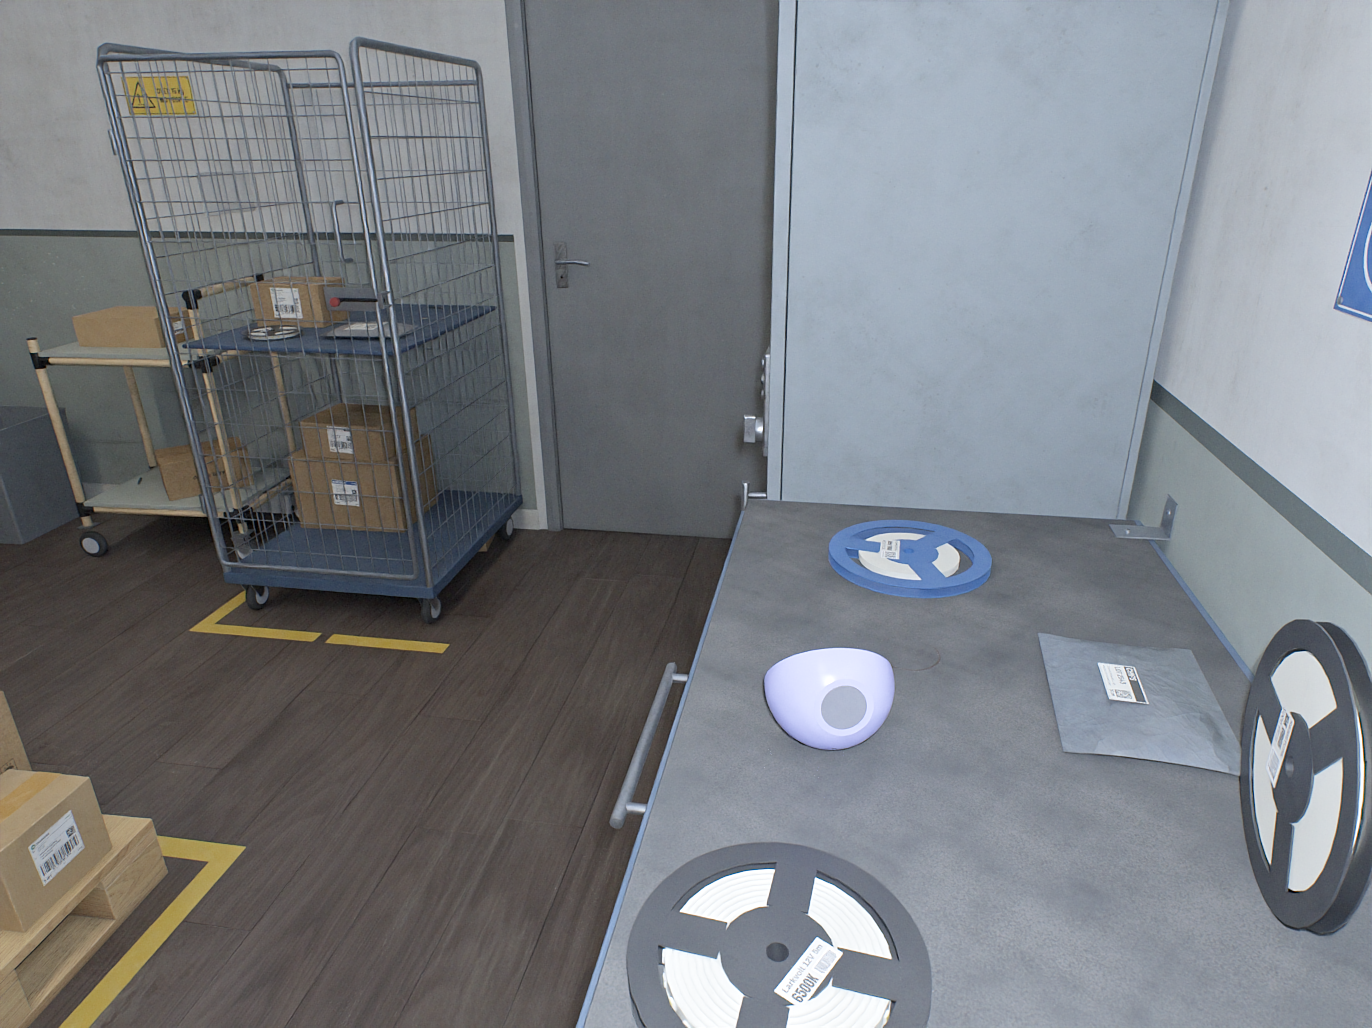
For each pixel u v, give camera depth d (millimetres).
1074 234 1041
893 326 1117
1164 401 1089
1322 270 745
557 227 3001
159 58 2174
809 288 1118
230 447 3292
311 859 1874
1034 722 721
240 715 2350
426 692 2436
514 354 3201
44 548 3346
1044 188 1028
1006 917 542
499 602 2908
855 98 1027
